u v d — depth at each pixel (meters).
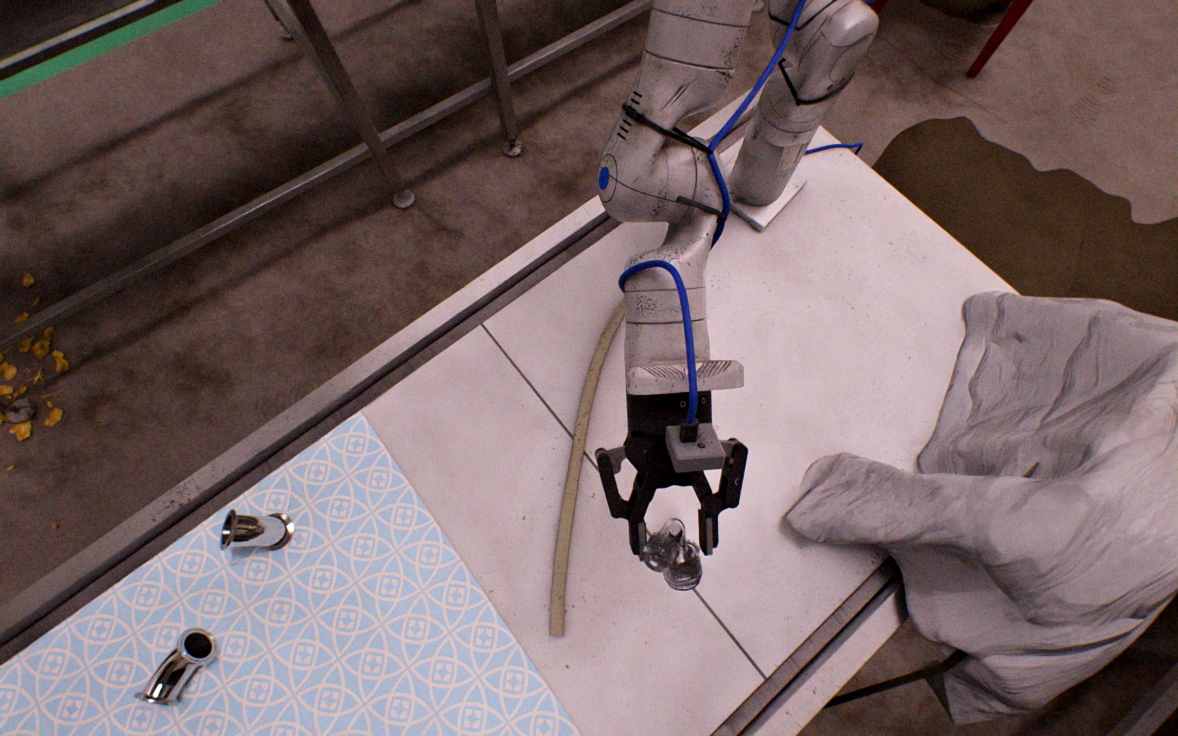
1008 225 1.738
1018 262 1.694
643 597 0.728
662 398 0.450
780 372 0.830
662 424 0.453
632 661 0.704
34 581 1.411
